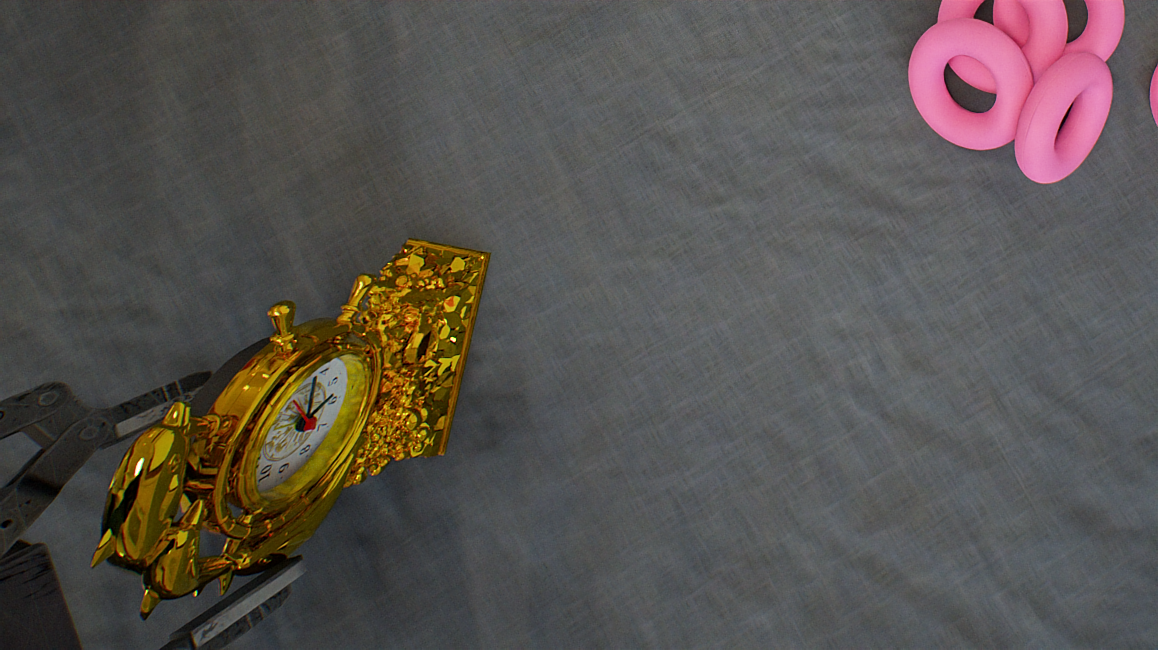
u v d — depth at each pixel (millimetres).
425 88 411
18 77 411
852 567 385
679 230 403
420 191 405
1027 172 363
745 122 409
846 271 401
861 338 397
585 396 394
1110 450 391
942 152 407
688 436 392
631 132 408
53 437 263
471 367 395
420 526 387
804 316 398
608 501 388
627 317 398
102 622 382
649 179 406
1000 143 375
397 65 412
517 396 394
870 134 408
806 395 394
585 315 398
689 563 385
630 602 383
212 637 271
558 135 408
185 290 399
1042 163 355
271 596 290
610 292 399
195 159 407
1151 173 406
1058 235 403
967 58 391
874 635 382
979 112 409
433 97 410
